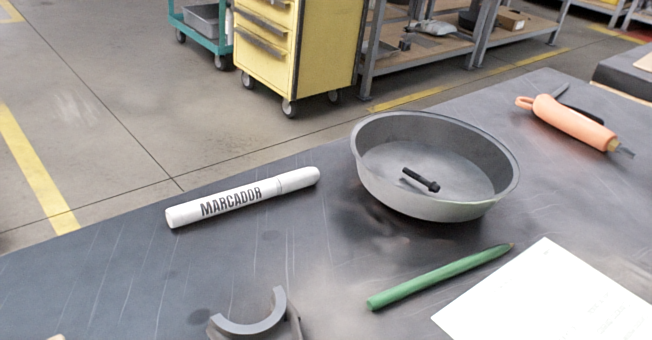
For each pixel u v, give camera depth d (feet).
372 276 1.097
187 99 7.925
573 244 1.282
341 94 8.179
